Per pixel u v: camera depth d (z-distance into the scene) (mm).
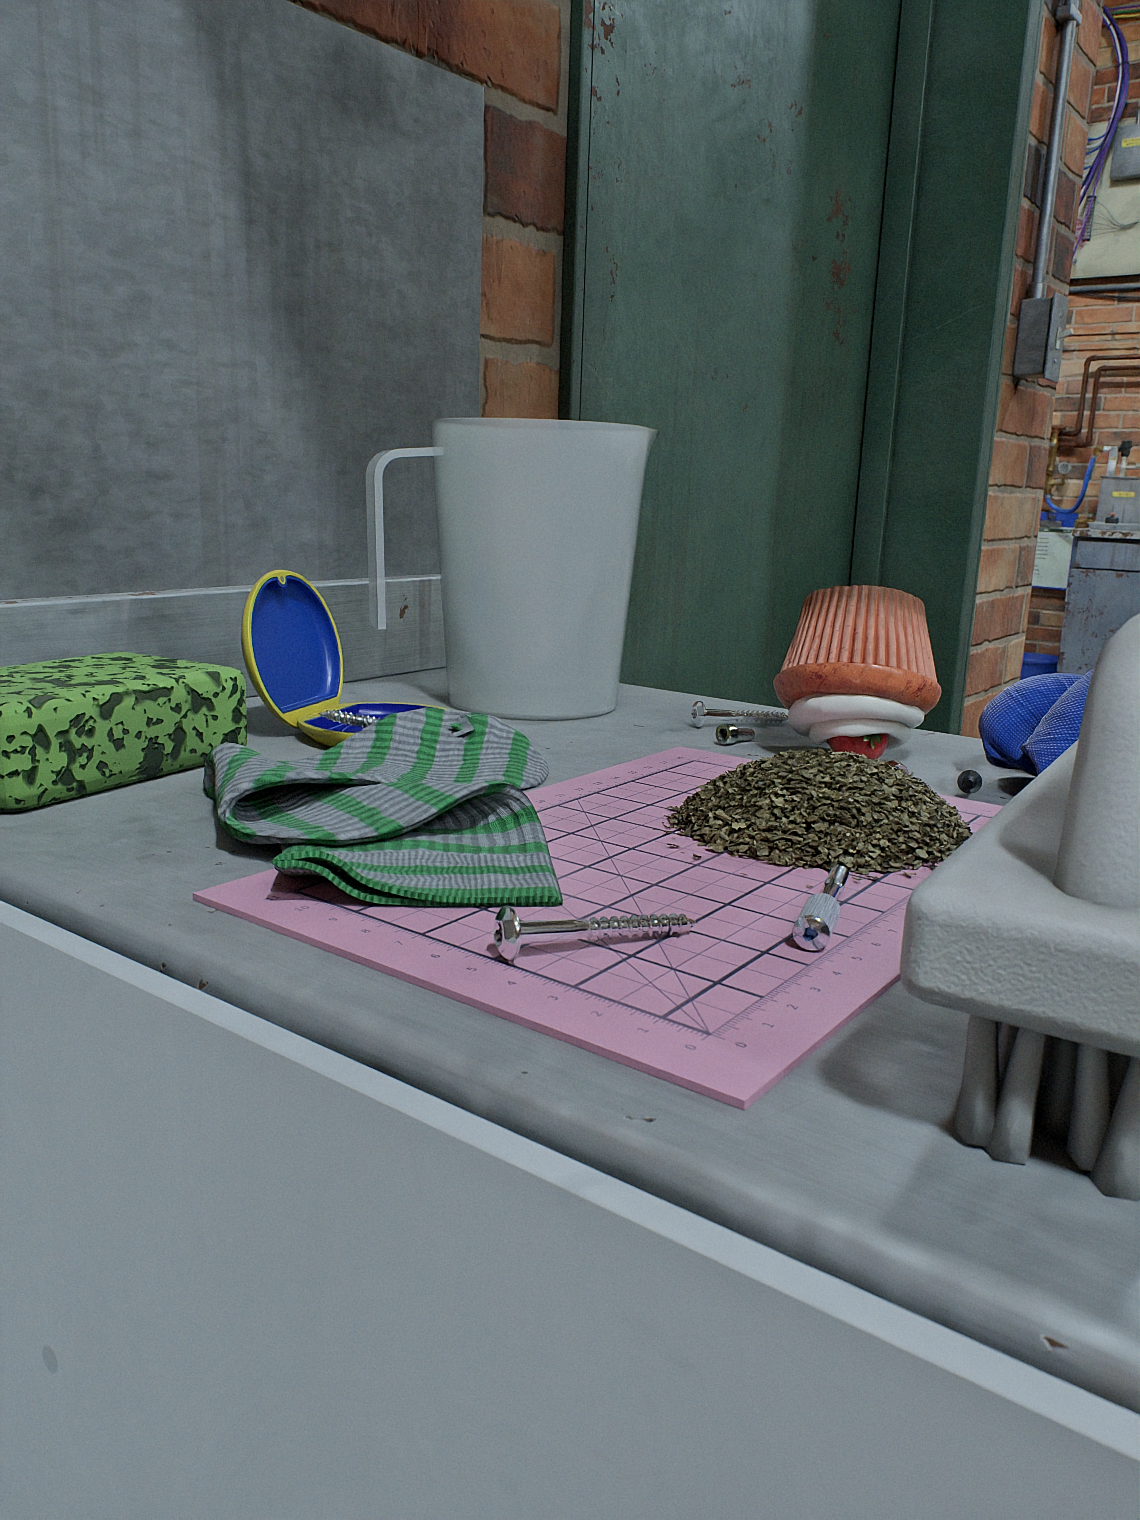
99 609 560
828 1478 182
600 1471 210
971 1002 212
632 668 1267
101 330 553
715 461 1335
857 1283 196
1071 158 1705
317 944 307
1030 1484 163
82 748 430
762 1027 265
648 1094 239
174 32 558
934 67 1517
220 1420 281
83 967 297
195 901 337
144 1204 291
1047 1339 179
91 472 561
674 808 438
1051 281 1724
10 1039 323
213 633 615
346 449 686
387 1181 236
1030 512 1831
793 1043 258
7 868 361
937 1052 261
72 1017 302
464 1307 227
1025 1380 165
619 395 1165
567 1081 243
